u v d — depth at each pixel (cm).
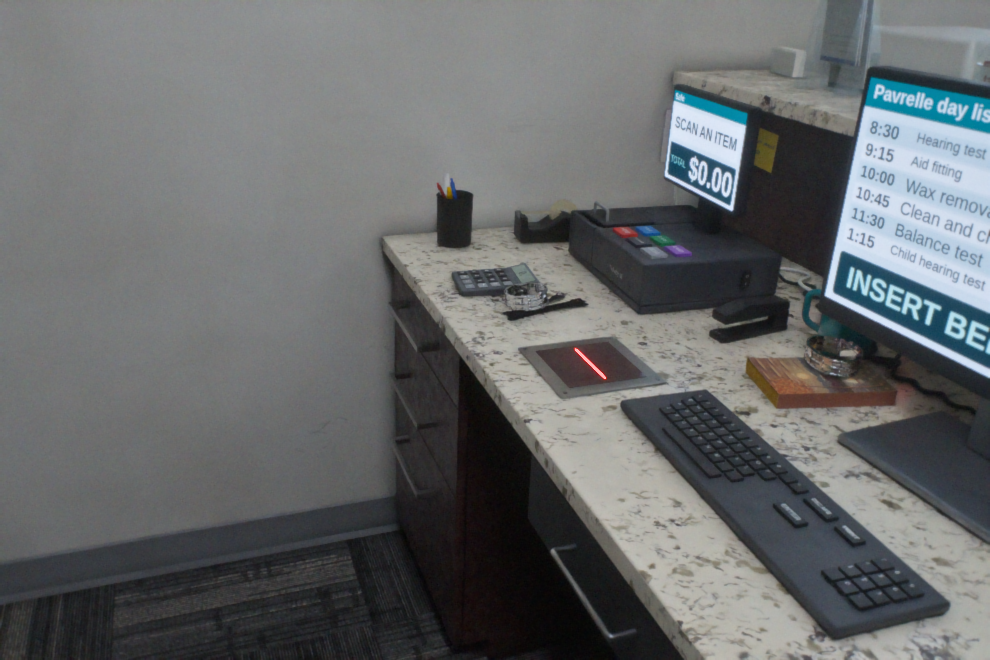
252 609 179.5
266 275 170.7
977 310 95.5
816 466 101.2
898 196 103.4
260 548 195.1
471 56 167.3
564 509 99.6
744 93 161.0
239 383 177.8
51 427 168.0
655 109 185.6
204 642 170.7
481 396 143.3
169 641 170.6
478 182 178.3
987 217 93.0
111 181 154.0
